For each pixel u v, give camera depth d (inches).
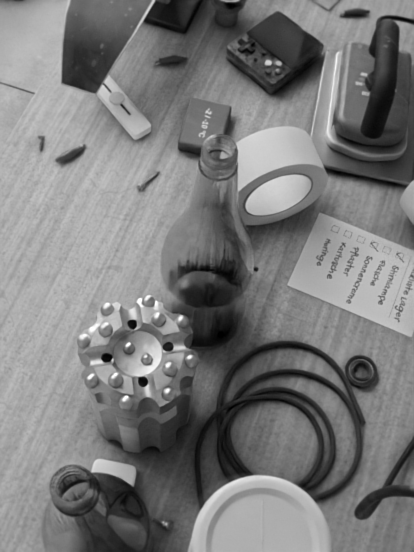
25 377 31.34
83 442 30.30
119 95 37.15
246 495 20.24
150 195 35.48
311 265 34.32
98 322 25.31
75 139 36.62
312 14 41.08
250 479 20.33
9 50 82.28
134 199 35.34
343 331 33.03
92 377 24.30
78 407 30.92
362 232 35.21
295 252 34.59
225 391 31.57
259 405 31.38
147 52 39.24
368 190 36.27
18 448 30.04
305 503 20.11
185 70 38.85
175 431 28.82
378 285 34.06
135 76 38.51
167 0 39.85
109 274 33.60
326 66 38.88
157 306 25.75
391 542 29.23
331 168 36.27
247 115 37.81
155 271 33.79
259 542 19.75
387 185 36.46
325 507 29.70
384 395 31.86
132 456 30.17
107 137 36.77
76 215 34.80
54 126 36.89
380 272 34.36
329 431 30.87
